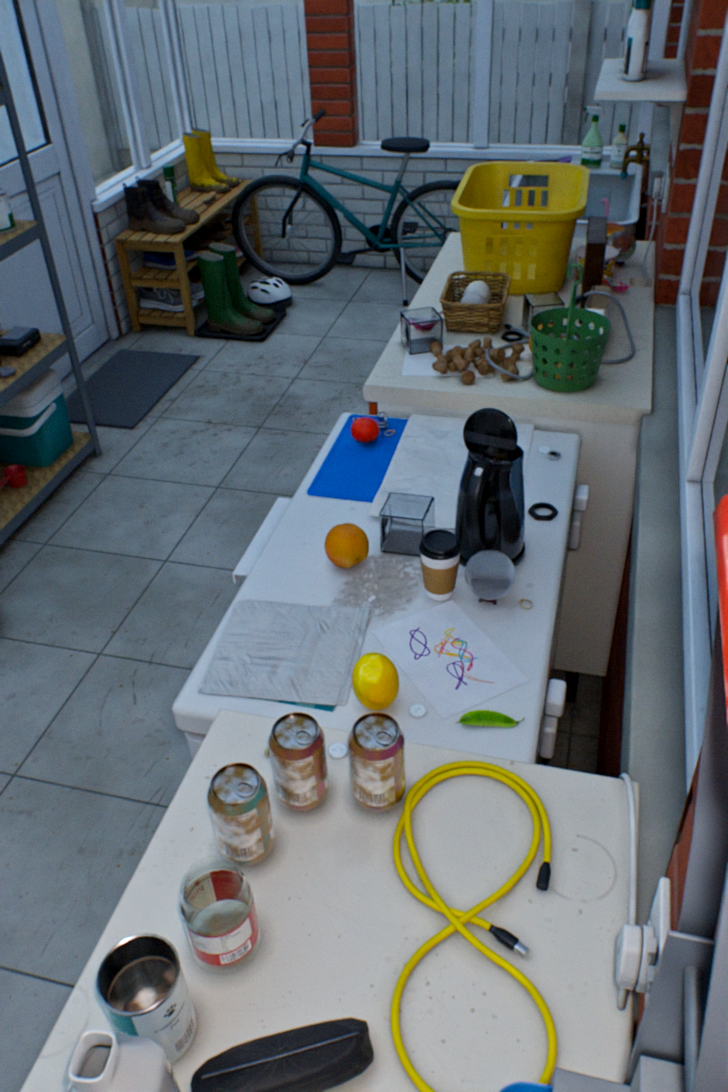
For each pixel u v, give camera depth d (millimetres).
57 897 1995
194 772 1129
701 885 461
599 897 971
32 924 1945
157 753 2313
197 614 2743
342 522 1636
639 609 1343
